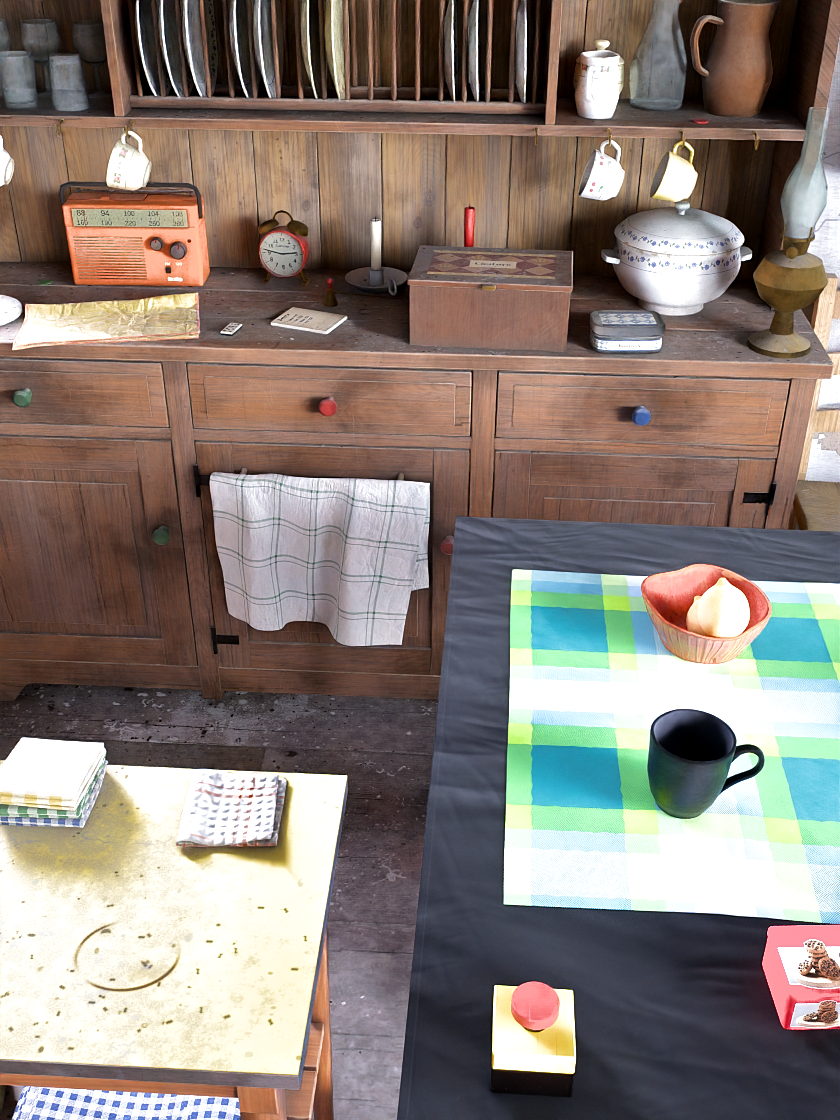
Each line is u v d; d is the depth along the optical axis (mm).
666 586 1573
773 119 2206
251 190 2495
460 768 1344
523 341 2190
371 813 2424
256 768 2535
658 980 1102
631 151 2410
